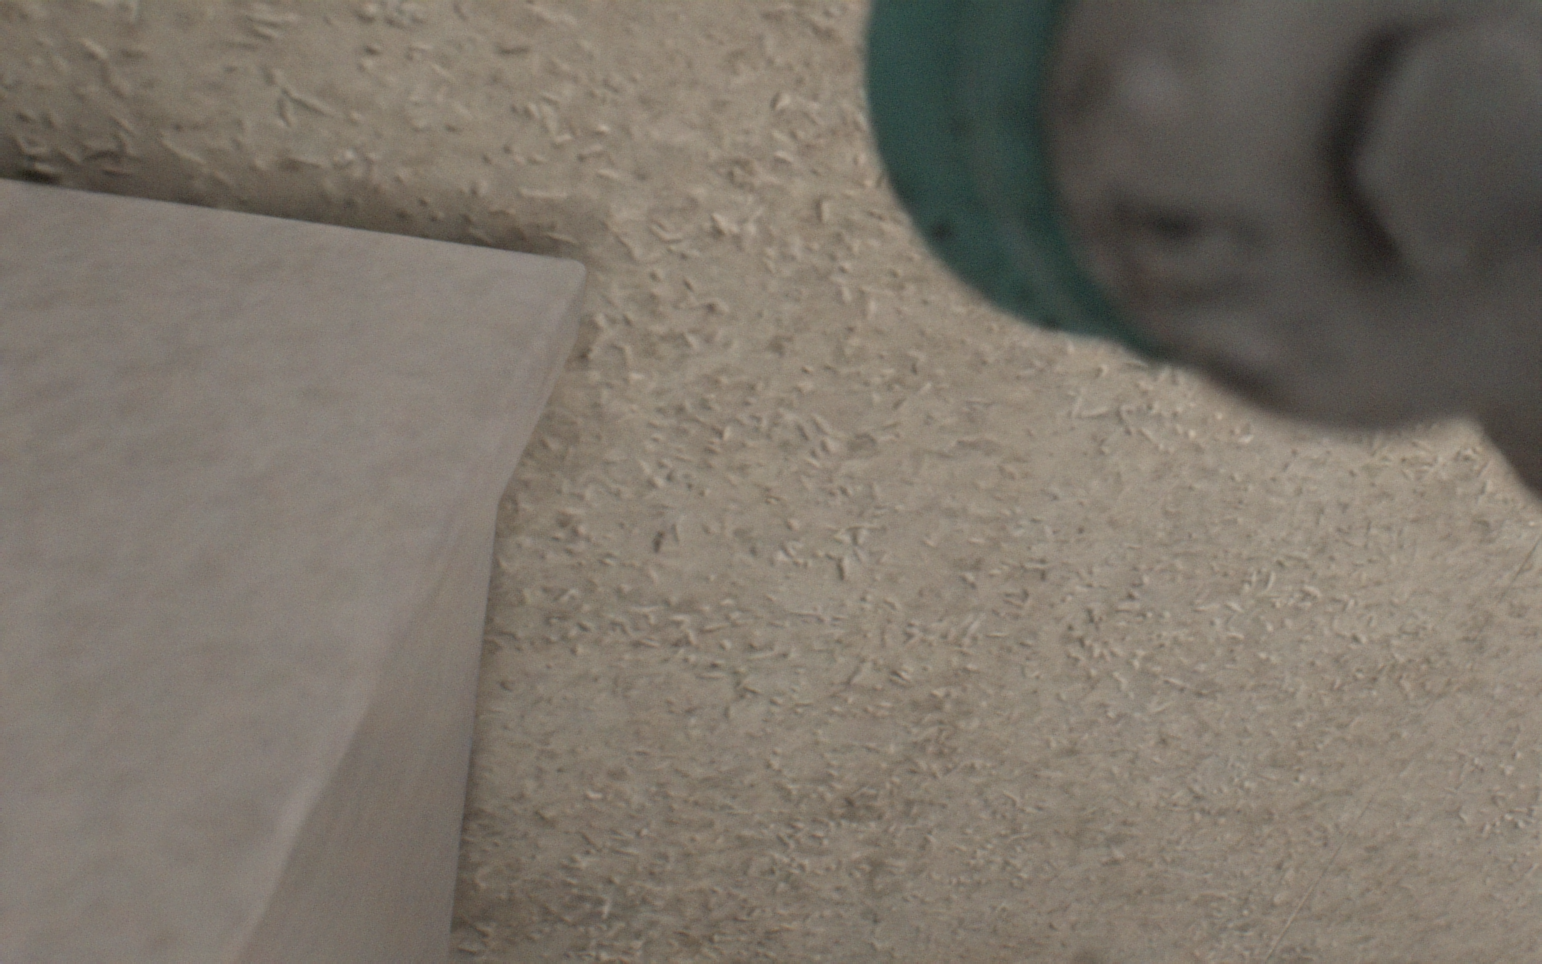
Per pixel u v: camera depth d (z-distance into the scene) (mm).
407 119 209
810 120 223
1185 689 330
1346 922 411
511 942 332
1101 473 283
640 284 234
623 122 217
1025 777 337
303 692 130
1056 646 311
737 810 321
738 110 220
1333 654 334
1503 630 343
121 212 184
